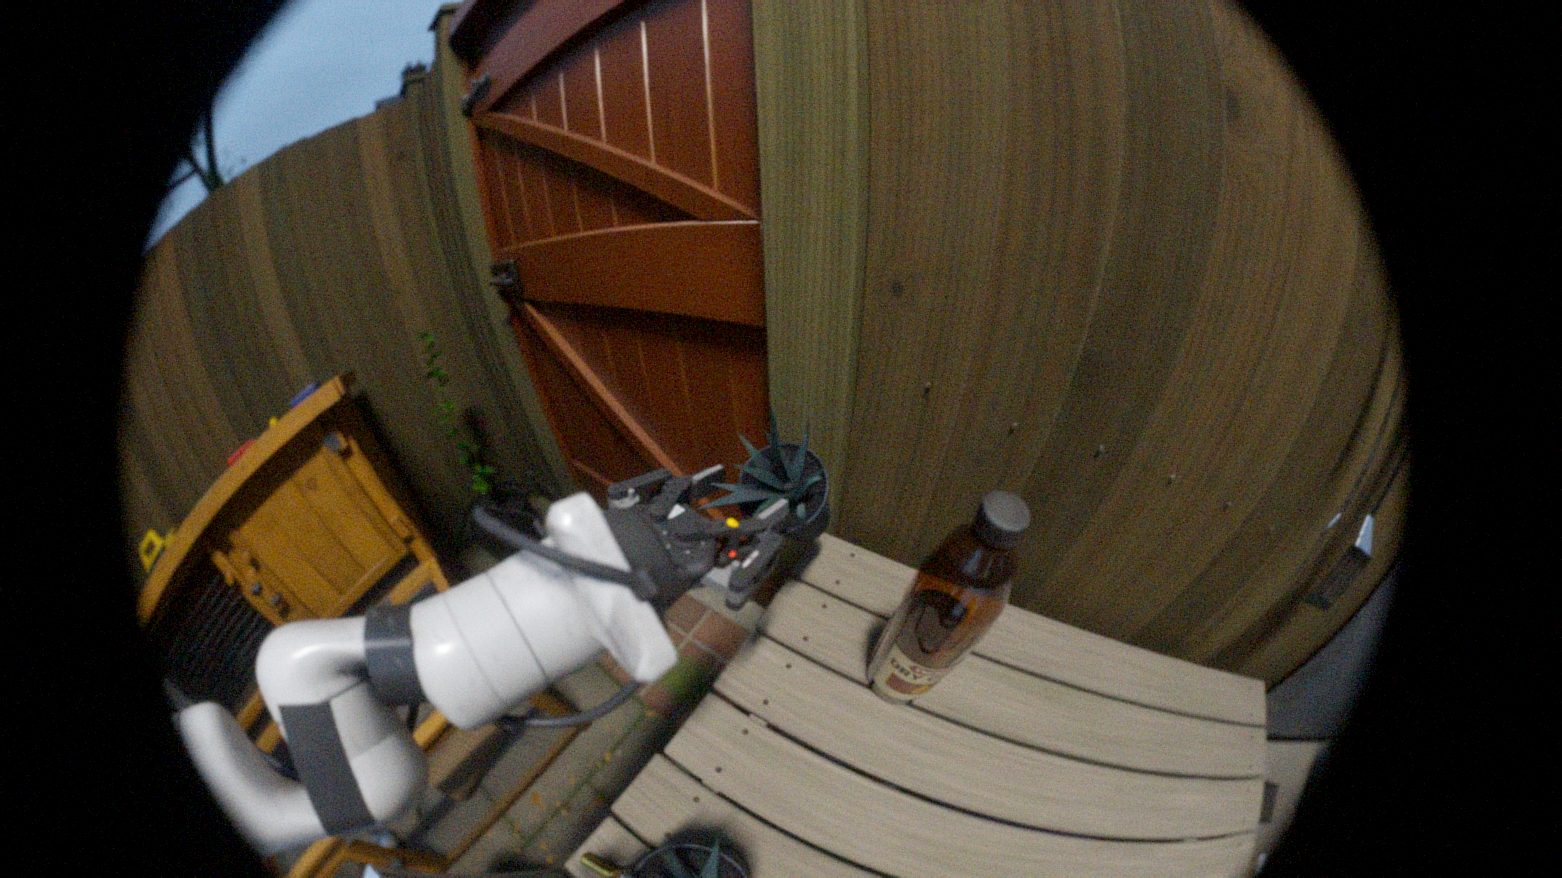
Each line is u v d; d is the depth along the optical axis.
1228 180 0.087
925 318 0.326
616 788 0.719
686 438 0.754
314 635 0.068
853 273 0.320
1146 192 0.149
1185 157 0.105
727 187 0.405
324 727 0.051
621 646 0.139
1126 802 0.162
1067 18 0.095
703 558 0.228
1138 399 0.232
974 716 0.308
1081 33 0.097
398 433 0.989
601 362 0.779
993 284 0.276
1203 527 0.225
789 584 0.470
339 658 0.073
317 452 0.432
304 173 0.346
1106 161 0.154
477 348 1.102
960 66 0.174
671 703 0.808
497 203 0.679
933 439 0.387
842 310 0.343
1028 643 0.362
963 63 0.170
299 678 0.052
